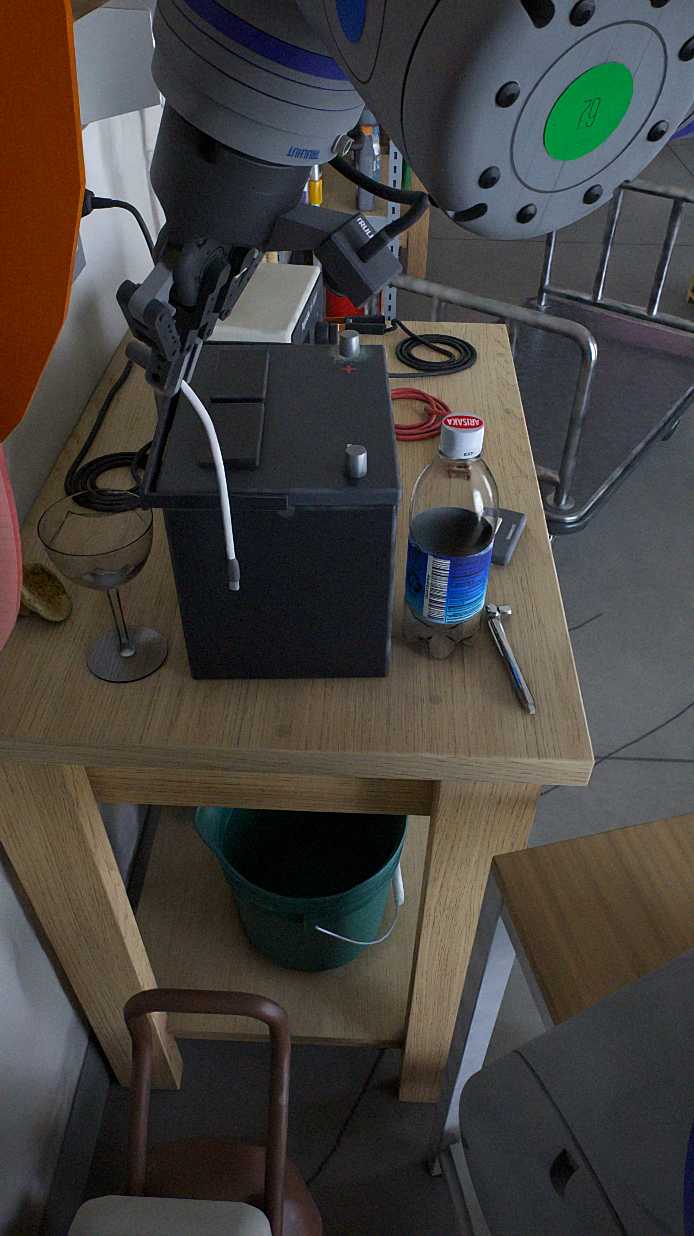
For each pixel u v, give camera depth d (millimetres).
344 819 1355
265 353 744
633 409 2238
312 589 674
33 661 759
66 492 940
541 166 267
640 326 2608
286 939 1171
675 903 656
